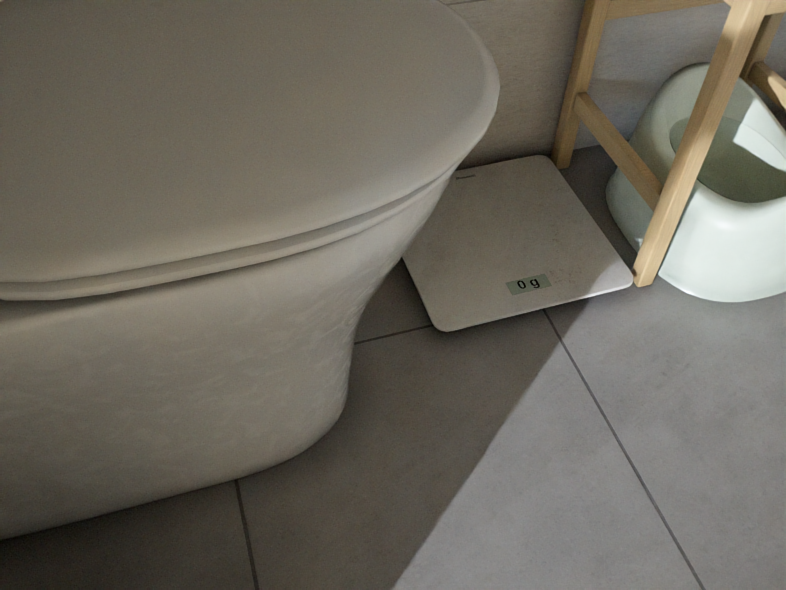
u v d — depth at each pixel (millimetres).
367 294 676
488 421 920
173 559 799
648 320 1031
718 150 1170
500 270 1054
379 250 586
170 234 480
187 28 631
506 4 1024
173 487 824
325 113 558
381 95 576
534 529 830
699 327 1025
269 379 711
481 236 1097
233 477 849
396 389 948
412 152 537
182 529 821
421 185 536
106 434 695
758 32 1163
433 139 547
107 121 545
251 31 630
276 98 568
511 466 880
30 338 500
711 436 913
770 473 882
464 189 1165
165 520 827
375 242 572
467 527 830
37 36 619
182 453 772
